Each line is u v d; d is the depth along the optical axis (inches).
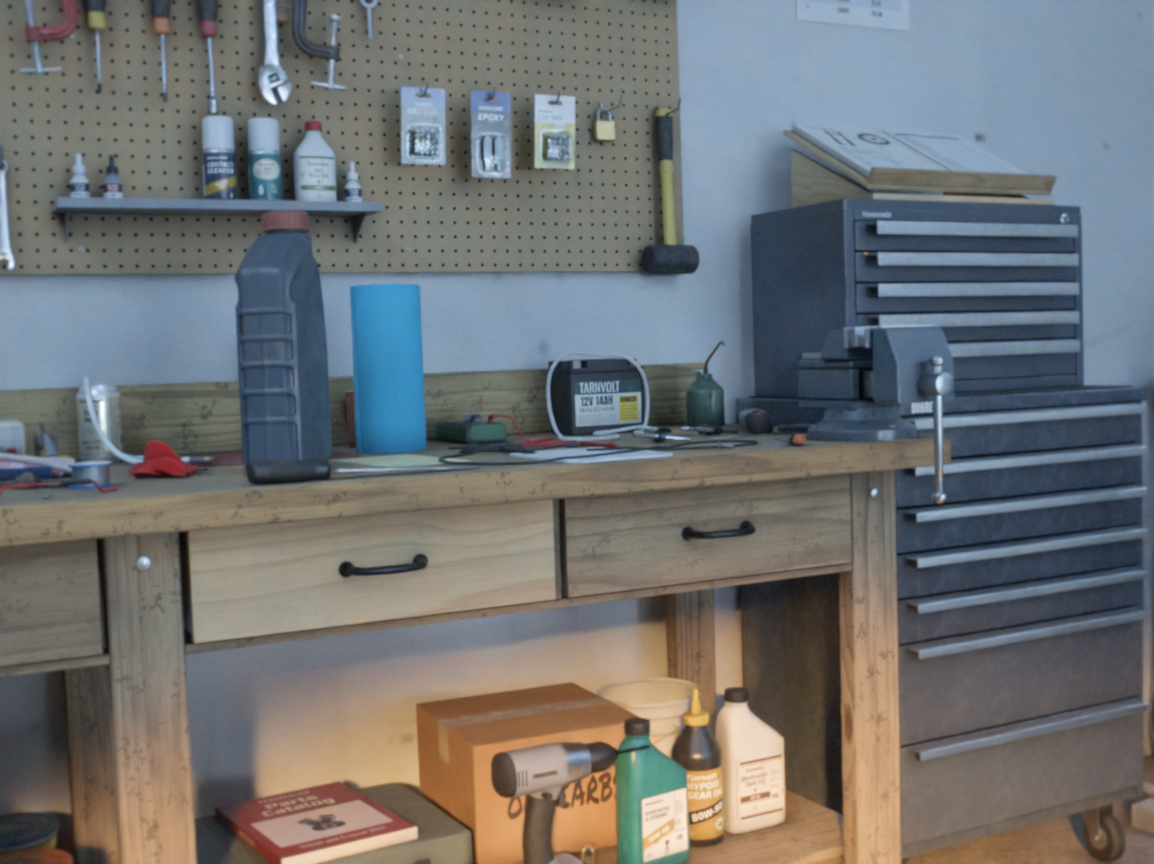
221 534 65.31
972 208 101.74
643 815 81.14
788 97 110.23
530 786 76.34
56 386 85.66
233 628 65.72
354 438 89.90
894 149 105.41
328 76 89.98
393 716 96.67
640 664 105.74
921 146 107.96
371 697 95.88
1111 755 103.06
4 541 58.61
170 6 86.01
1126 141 128.02
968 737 95.86
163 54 85.99
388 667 96.38
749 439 86.26
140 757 64.29
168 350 88.74
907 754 93.82
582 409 95.87
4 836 77.43
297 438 72.05
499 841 83.54
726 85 107.50
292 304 71.75
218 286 90.07
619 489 72.34
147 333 88.09
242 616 65.90
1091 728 101.96
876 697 84.37
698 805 85.76
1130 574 101.59
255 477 64.95
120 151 86.09
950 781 95.71
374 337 83.90
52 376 85.53
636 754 81.19
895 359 78.18
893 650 84.85
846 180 101.68
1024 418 96.10
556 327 101.46
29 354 84.86
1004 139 120.98
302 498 64.57
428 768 91.38
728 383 108.53
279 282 71.34
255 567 66.11
